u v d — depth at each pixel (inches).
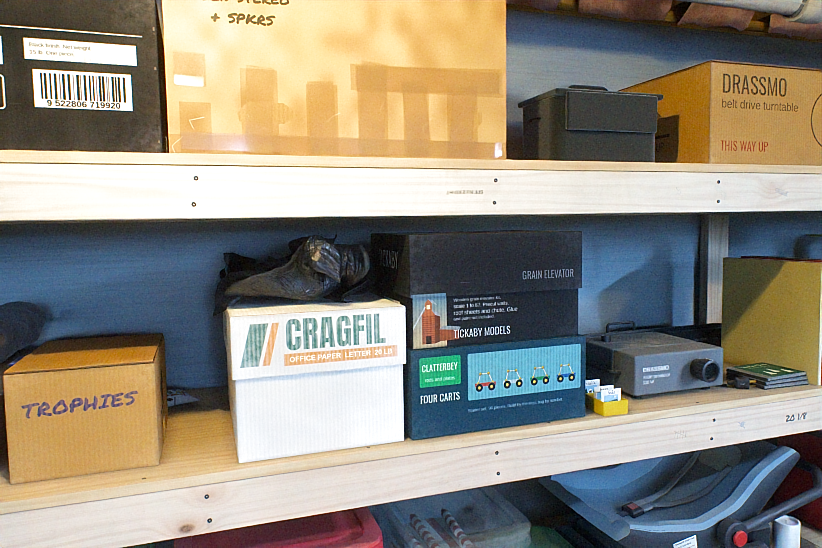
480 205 47.61
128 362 42.81
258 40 42.51
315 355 45.01
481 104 47.97
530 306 50.99
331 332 45.28
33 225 59.20
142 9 39.74
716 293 84.51
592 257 79.94
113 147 39.73
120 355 45.19
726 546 60.32
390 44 45.40
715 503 66.78
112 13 39.18
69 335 60.85
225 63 41.94
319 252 44.95
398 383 47.50
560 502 80.93
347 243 69.30
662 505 67.87
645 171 52.64
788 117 58.66
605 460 53.07
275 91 43.09
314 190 43.38
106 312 61.79
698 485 70.10
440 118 47.00
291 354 44.44
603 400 53.90
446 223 73.01
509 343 50.17
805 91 59.14
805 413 60.41
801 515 77.94
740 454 69.42
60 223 59.93
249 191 41.96
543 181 49.25
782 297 65.16
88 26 38.76
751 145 57.42
